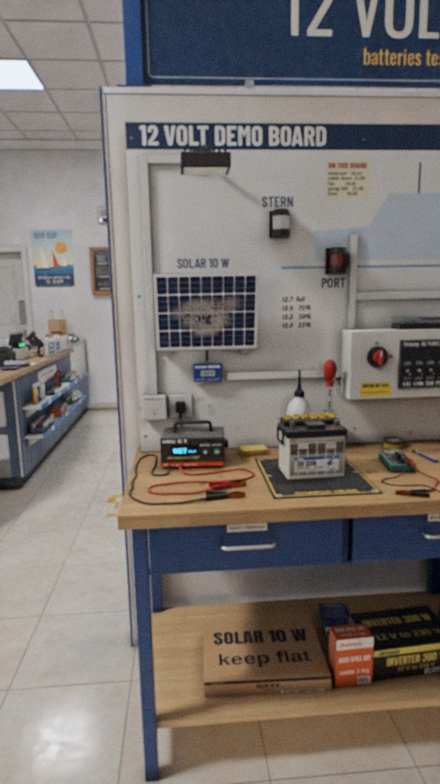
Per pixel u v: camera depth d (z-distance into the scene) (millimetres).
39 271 6428
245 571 2084
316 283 1794
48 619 2290
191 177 1696
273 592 2111
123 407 1920
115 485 3961
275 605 2049
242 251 1753
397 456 1628
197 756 1585
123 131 1746
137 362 1794
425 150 1741
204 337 1741
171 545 1371
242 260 1759
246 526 1378
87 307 6557
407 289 1824
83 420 6197
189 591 2080
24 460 3903
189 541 1373
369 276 1804
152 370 1787
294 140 1701
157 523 1316
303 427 1548
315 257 1777
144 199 1682
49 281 6457
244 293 1694
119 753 1601
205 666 1636
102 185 6305
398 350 1759
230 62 1762
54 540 3056
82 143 6153
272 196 1728
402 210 1772
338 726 1686
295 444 1515
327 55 1783
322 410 1881
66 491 3854
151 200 1700
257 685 1579
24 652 2076
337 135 1709
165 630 1906
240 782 1497
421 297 1817
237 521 1333
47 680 1918
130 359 1889
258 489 1469
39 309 6514
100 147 6208
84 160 6236
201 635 1874
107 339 6651
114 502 3622
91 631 2200
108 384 6759
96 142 6150
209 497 1387
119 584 2564
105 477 4149
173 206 1709
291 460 1523
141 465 1707
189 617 1982
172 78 1756
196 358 1808
